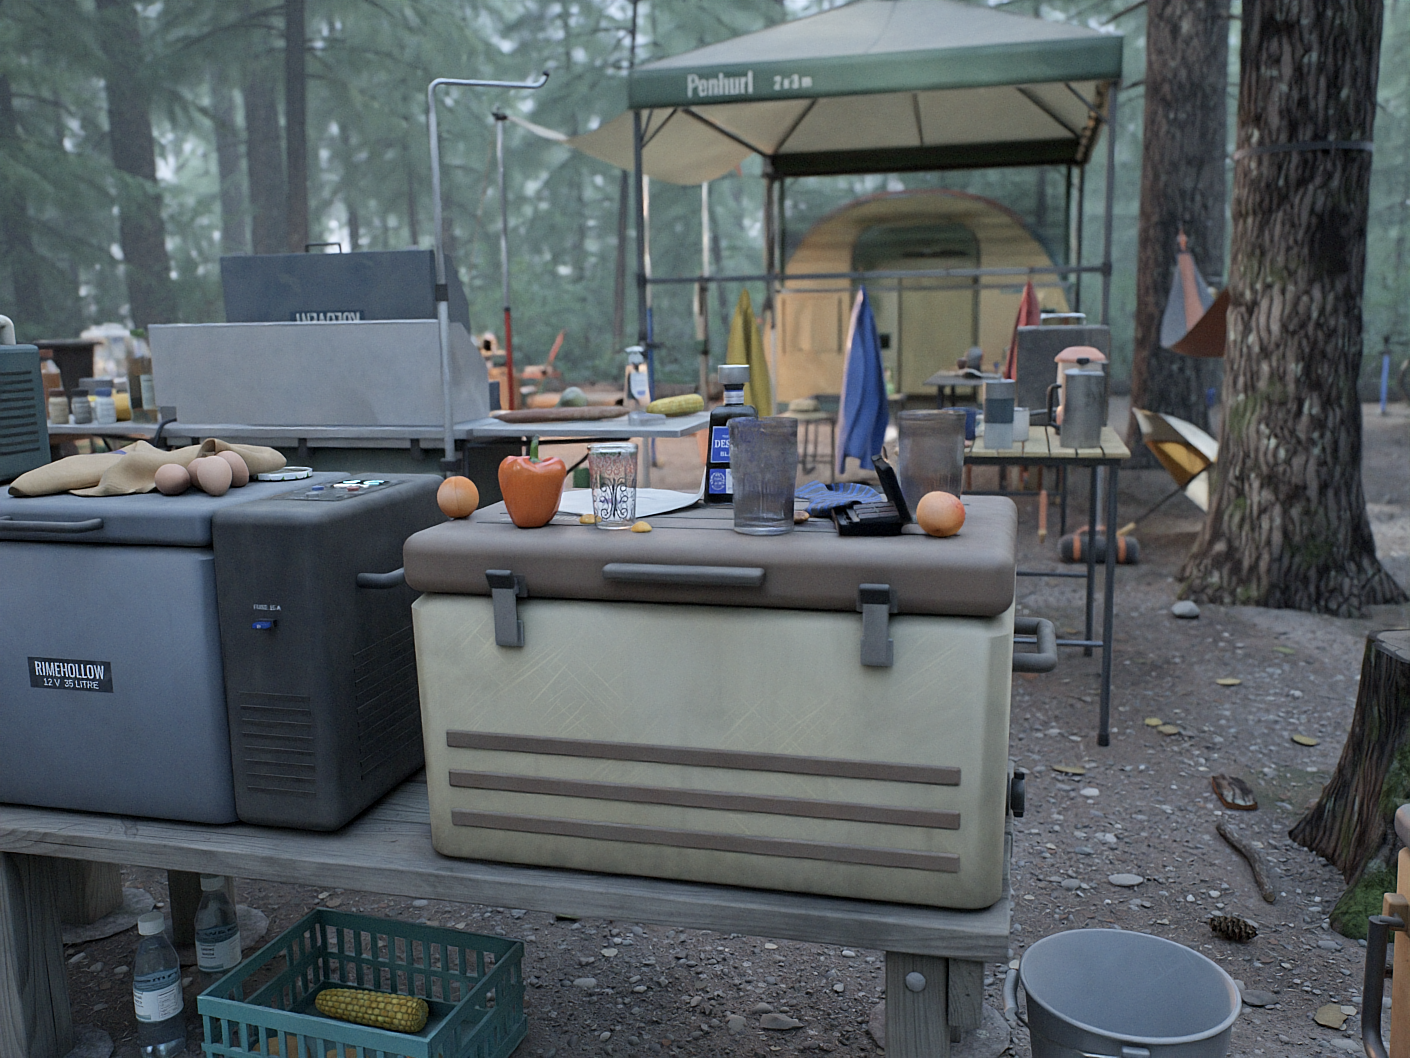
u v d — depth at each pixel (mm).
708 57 5473
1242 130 4261
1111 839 2465
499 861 1498
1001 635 1283
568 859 1452
